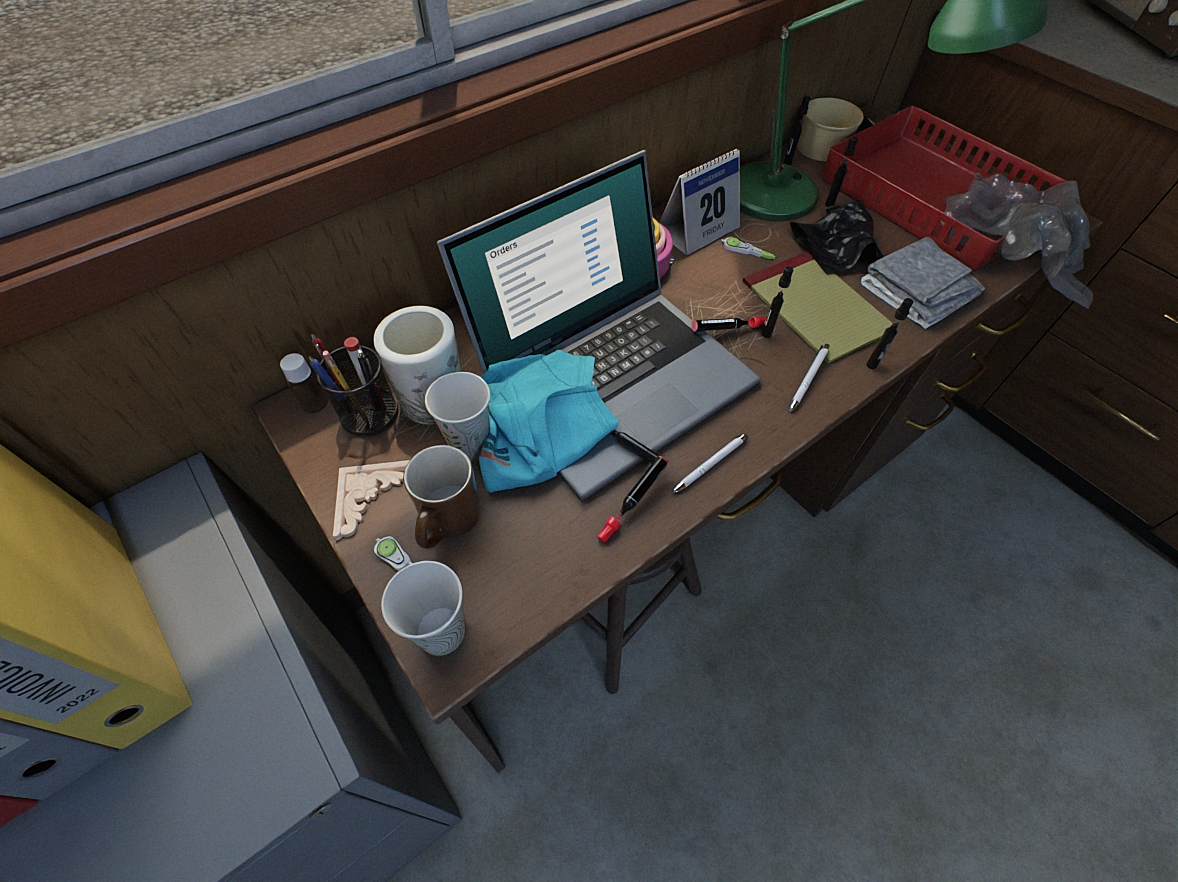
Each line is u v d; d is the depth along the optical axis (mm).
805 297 1016
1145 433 1365
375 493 813
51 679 544
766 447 859
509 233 802
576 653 1434
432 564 647
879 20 1213
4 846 630
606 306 952
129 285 682
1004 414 1663
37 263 628
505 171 906
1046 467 1717
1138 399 1383
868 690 1388
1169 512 1450
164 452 869
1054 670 1413
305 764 673
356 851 883
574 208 841
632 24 931
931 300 983
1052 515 1637
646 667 1417
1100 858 1212
